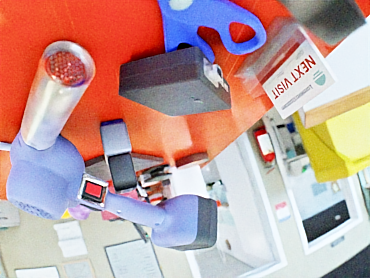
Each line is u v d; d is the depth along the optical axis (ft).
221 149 2.414
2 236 6.488
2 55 0.390
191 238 0.901
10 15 0.315
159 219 0.940
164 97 0.636
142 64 0.576
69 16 0.389
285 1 0.228
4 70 0.433
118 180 0.875
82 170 0.788
